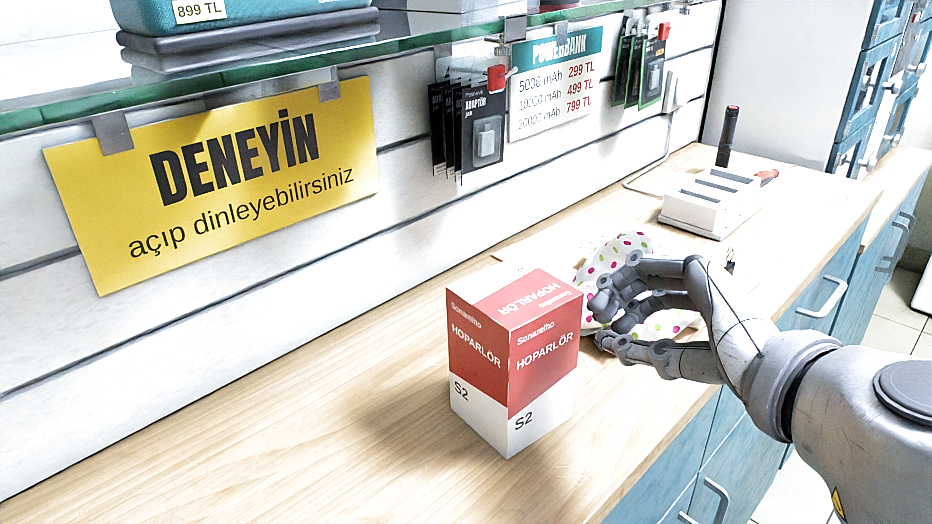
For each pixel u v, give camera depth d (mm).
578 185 981
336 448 543
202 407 592
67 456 518
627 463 520
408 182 702
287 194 583
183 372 573
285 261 615
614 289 464
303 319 659
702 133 1326
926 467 233
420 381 620
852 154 1276
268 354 641
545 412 536
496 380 494
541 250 853
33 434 490
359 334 694
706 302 378
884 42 1106
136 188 478
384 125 647
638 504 590
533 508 483
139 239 494
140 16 317
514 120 795
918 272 2425
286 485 507
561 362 519
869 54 1042
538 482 505
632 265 452
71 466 528
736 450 893
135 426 556
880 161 1531
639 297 629
